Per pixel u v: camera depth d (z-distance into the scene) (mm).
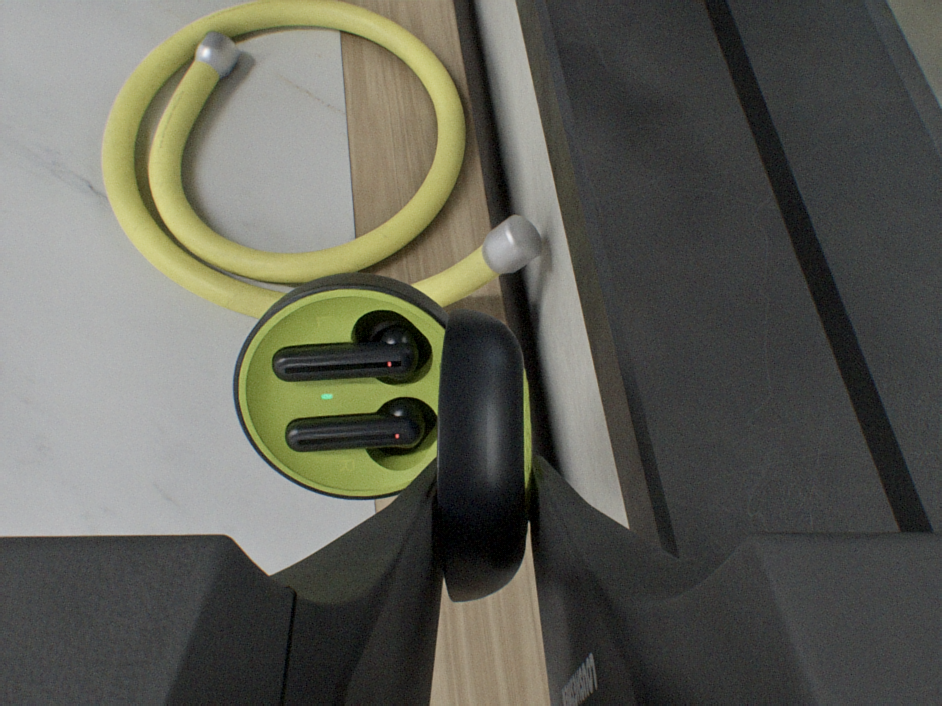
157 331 384
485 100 547
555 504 107
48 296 393
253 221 414
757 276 190
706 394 176
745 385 177
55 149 434
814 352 181
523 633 323
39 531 340
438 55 469
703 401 175
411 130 443
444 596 330
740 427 173
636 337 183
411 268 402
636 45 225
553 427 396
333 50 469
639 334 183
